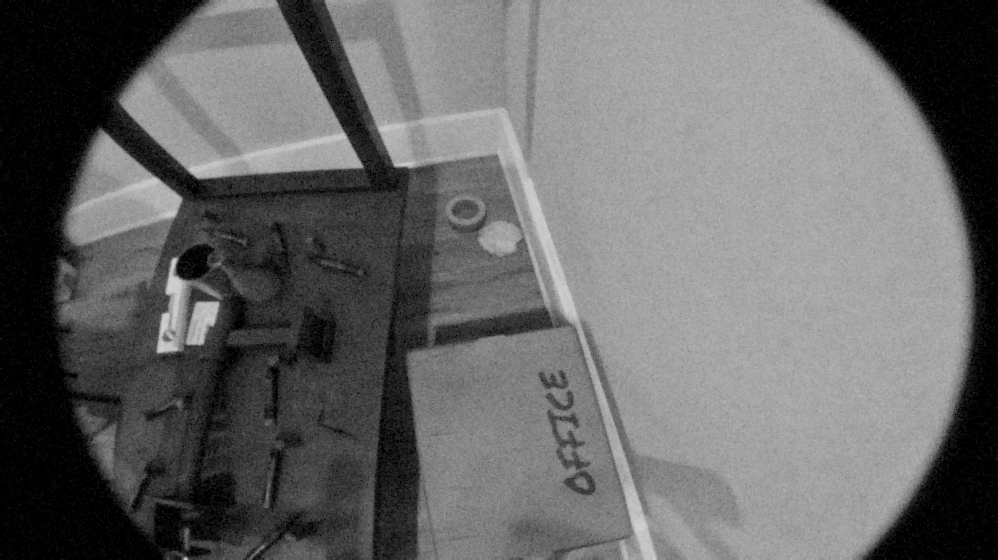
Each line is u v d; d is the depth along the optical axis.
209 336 0.605
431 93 0.960
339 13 0.703
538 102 0.704
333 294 0.689
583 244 0.653
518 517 0.599
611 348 0.640
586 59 0.441
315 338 0.620
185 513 0.540
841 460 0.212
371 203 0.764
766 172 0.227
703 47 0.245
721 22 0.220
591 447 0.642
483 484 0.619
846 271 0.188
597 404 0.670
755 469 0.307
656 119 0.334
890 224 0.157
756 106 0.218
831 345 0.208
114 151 0.836
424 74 0.900
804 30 0.165
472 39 0.834
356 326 0.666
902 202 0.148
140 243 1.081
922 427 0.154
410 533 0.800
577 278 0.746
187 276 0.623
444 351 0.705
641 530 0.663
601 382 0.758
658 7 0.276
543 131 0.724
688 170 0.309
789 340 0.243
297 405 0.614
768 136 0.217
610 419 0.740
